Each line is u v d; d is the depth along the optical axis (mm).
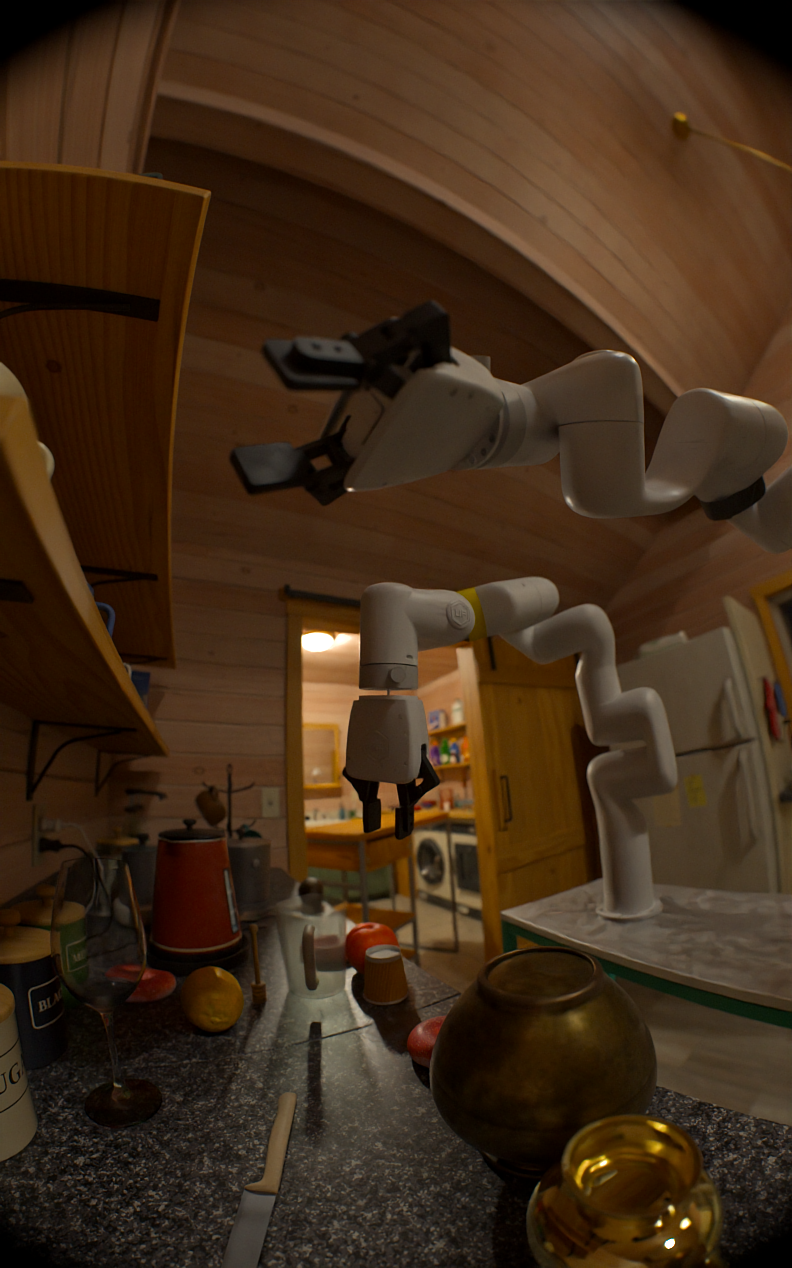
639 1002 1268
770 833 1176
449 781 4333
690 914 503
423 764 452
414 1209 117
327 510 1709
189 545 1598
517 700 2168
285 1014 374
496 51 529
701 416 285
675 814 1538
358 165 635
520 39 487
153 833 1197
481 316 1290
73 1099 166
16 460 103
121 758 1225
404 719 451
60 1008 241
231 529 1626
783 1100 462
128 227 199
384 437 208
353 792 4347
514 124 750
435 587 2193
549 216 1027
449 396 197
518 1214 104
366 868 1681
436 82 618
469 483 1815
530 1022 174
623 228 1074
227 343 1143
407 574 2078
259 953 560
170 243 223
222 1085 233
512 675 2188
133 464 467
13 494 112
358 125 708
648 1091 135
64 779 723
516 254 881
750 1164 81
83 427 388
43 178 132
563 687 2385
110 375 333
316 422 1435
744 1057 704
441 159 835
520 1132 128
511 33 469
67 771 740
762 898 458
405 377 192
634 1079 137
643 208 1005
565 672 2440
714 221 1032
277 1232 96
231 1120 191
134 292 256
